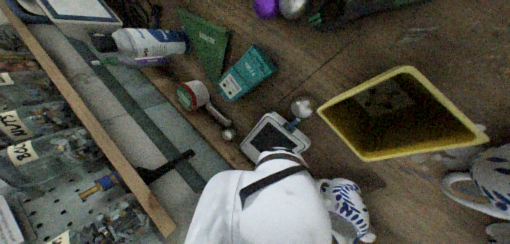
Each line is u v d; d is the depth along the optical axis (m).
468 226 0.211
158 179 0.347
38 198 0.247
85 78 0.438
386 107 0.207
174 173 0.368
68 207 0.253
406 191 0.239
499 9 0.130
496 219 0.190
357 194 0.260
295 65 0.258
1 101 0.267
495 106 0.153
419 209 0.239
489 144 0.167
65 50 0.473
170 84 0.524
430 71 0.169
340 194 0.253
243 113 0.396
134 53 0.316
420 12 0.156
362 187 0.282
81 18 0.347
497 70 0.144
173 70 0.519
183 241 0.296
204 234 0.117
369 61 0.197
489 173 0.140
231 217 0.123
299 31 0.231
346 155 0.274
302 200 0.118
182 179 0.366
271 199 0.121
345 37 0.201
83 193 0.226
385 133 0.186
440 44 0.157
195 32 0.353
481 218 0.198
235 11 0.281
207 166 0.410
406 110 0.188
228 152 0.440
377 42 0.185
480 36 0.141
